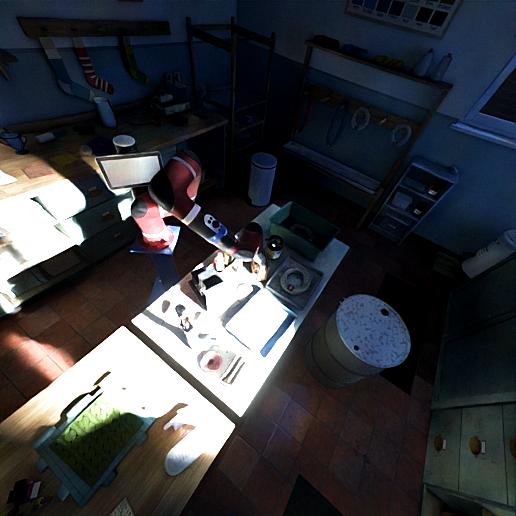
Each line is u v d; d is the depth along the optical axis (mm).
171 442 893
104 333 1877
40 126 1849
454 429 1524
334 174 2844
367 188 2716
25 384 1621
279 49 2683
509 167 2224
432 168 2407
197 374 1062
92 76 1905
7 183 1484
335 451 1635
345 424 1740
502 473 1176
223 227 924
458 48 1981
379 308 1547
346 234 3039
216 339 1137
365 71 2373
